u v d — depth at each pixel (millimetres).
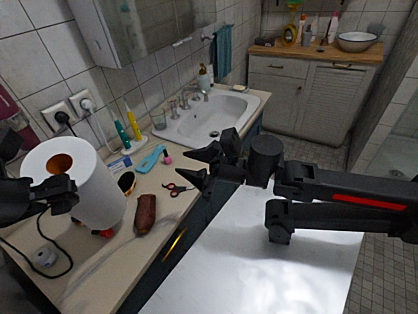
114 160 938
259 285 518
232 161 441
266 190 723
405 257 1318
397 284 1220
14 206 272
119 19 669
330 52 1625
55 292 565
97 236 674
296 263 546
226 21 1500
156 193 779
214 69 1463
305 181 396
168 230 666
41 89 675
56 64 690
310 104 1901
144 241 646
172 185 800
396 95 1199
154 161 891
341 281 508
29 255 649
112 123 942
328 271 526
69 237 681
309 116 1980
